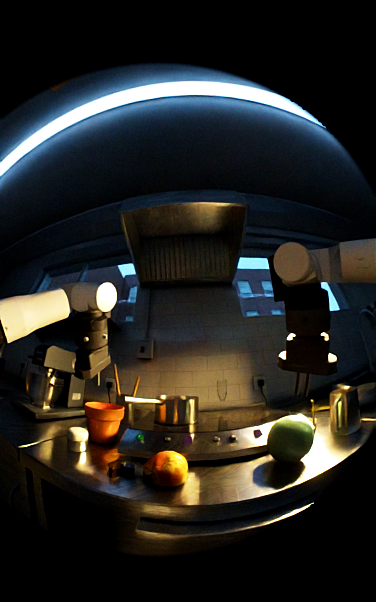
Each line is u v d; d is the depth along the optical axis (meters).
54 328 1.177
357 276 0.091
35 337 1.168
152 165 0.995
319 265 0.168
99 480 0.168
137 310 1.123
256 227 1.443
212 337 0.932
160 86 0.332
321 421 0.257
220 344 0.901
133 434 0.347
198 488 0.156
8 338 0.156
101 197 1.273
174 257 1.102
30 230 1.504
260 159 0.770
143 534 0.072
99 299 0.287
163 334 1.000
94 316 0.319
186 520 0.095
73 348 1.051
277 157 0.690
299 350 0.190
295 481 0.090
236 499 0.106
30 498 0.119
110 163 0.956
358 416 0.115
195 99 0.427
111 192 1.232
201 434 0.331
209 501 0.116
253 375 0.764
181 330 0.992
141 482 0.181
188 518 0.097
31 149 0.627
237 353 0.851
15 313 0.162
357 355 0.555
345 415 0.147
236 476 0.171
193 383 0.816
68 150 0.765
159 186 1.188
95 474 0.185
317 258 0.170
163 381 0.851
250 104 0.352
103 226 1.614
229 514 0.088
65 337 1.112
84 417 0.594
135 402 0.393
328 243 1.182
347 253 0.096
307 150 0.487
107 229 1.658
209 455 0.256
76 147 0.758
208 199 0.664
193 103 0.461
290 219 1.230
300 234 1.313
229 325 0.949
